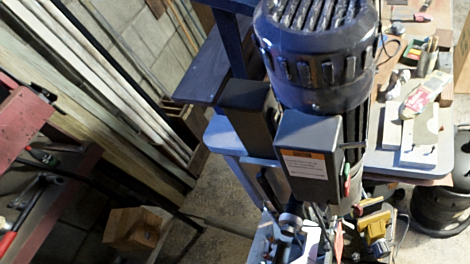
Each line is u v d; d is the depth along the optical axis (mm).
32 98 800
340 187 322
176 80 1814
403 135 823
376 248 685
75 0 1185
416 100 847
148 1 1515
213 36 793
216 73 727
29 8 973
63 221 1261
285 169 284
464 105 2210
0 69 744
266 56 221
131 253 1406
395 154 823
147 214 1376
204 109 2138
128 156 1425
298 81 230
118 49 1402
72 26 1090
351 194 447
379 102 915
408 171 799
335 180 291
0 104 748
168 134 1789
